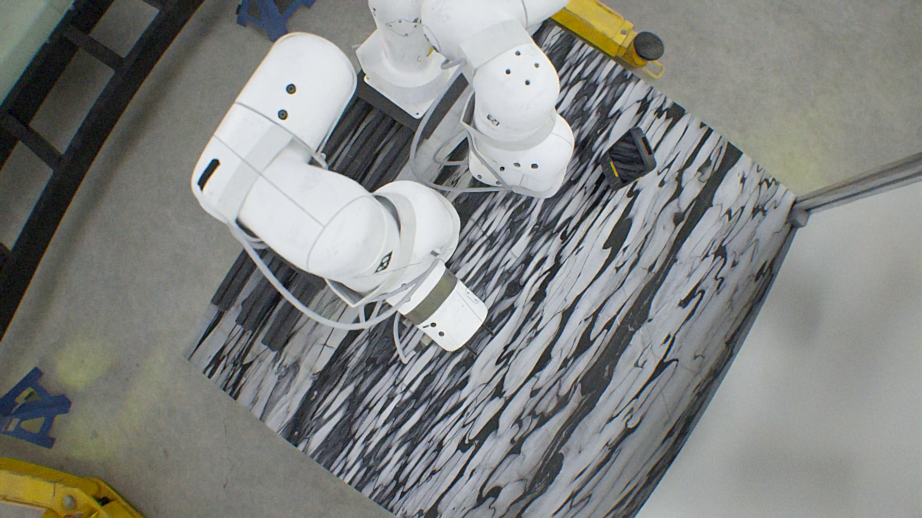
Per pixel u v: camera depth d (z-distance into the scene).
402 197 0.452
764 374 0.698
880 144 1.775
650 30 1.815
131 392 1.645
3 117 1.256
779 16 1.839
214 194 0.342
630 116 0.866
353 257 0.352
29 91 1.295
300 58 0.353
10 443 1.610
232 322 0.821
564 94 0.869
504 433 0.803
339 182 0.348
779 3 1.847
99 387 1.645
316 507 1.607
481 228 0.841
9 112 1.266
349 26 1.810
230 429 1.636
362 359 0.816
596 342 0.820
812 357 0.602
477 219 0.843
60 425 1.623
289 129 0.356
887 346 0.466
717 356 0.817
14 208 1.727
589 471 0.795
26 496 1.452
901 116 1.793
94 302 1.683
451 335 0.580
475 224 0.842
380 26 0.626
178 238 1.714
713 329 0.823
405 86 0.753
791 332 0.690
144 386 1.649
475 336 0.821
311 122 0.367
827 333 0.597
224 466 1.619
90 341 1.665
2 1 1.228
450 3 0.414
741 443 0.646
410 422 0.804
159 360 1.661
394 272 0.447
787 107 1.786
